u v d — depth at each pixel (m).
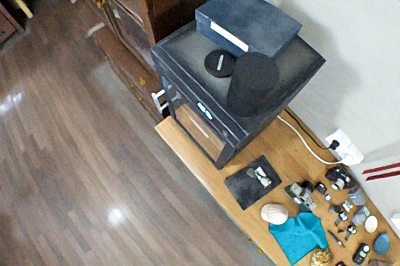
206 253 1.556
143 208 1.657
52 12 2.343
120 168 1.751
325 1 0.490
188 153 0.923
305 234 0.816
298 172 0.900
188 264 1.528
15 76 2.040
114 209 1.648
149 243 1.573
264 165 0.898
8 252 1.470
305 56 0.490
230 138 0.457
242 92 0.350
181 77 0.465
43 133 1.833
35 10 2.382
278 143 0.939
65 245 1.536
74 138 1.823
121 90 1.966
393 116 0.530
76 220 1.607
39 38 2.204
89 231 1.584
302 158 0.918
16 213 1.592
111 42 1.175
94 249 1.541
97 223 1.608
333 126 0.811
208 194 1.697
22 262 1.454
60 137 1.824
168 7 0.602
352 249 0.788
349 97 0.648
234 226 1.621
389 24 0.382
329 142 0.842
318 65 0.483
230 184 0.875
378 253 0.762
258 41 0.414
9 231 1.534
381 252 0.766
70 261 1.496
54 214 1.613
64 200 1.654
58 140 1.815
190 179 1.732
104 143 1.813
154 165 1.762
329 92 0.716
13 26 2.085
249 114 0.426
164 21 0.642
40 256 1.488
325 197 0.863
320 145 0.937
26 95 1.960
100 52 2.106
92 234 1.578
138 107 1.915
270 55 0.404
